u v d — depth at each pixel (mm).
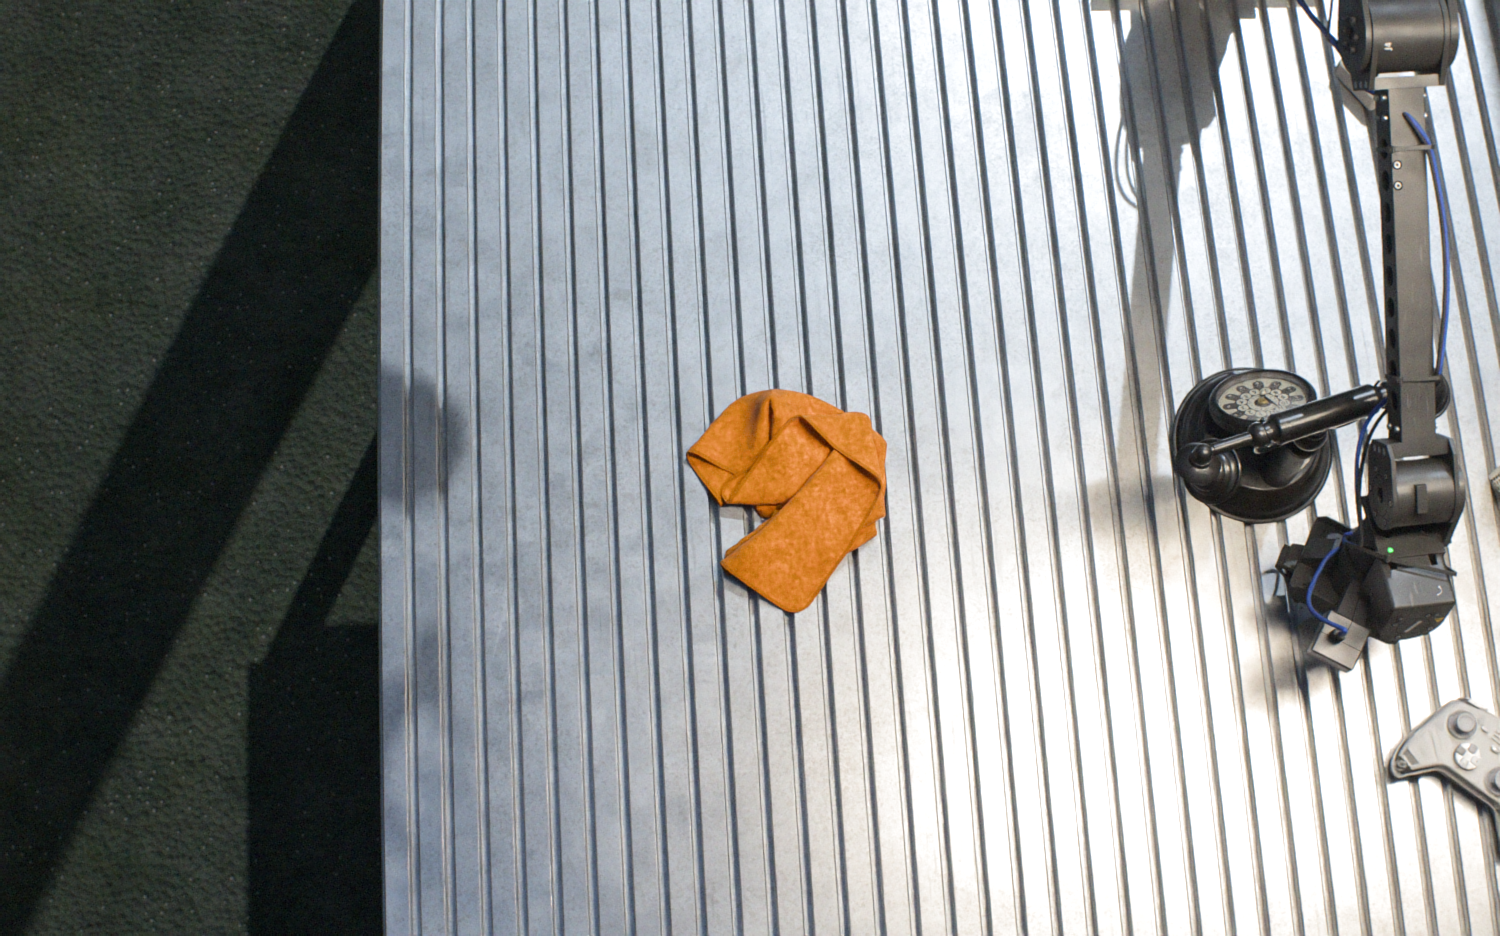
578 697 1918
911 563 1968
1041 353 2037
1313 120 2133
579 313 2035
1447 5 1649
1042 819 1898
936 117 2113
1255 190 2100
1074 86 2130
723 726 1927
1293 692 1940
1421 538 1773
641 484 1996
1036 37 2146
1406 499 1719
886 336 2038
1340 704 1943
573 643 1934
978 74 2130
